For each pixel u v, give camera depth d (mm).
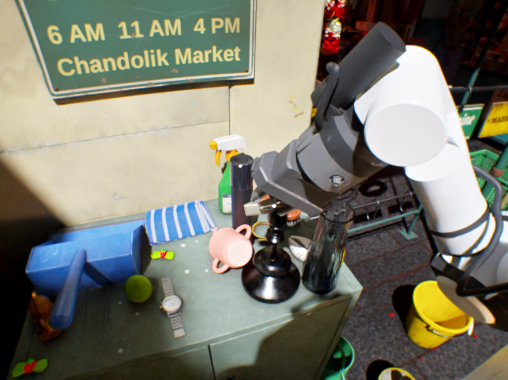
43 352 479
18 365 451
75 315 542
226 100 722
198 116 720
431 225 330
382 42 219
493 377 89
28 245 745
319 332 684
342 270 665
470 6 1189
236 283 630
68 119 612
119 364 476
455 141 281
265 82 730
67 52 531
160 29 569
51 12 487
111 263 576
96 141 663
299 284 615
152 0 534
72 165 672
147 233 732
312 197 378
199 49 619
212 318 558
